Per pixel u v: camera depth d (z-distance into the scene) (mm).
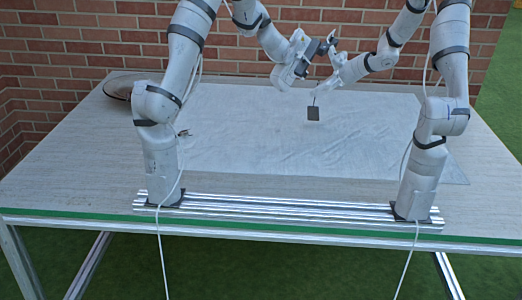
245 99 1983
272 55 1448
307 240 1286
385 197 1368
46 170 1446
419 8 1212
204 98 1980
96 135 1659
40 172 1435
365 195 1374
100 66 2303
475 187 1429
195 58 1075
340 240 1282
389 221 1224
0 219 1319
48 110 2479
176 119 1791
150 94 1039
